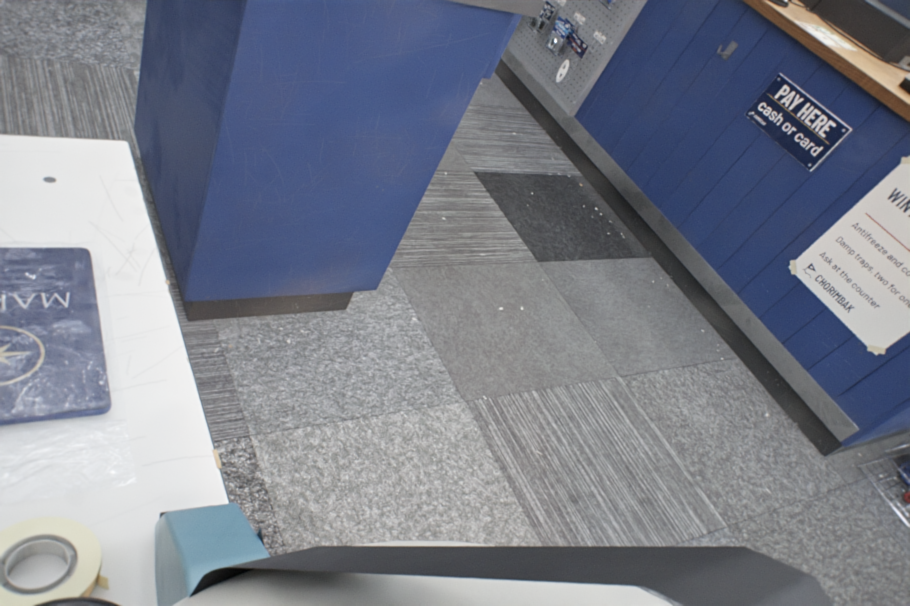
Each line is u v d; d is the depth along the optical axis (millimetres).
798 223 2053
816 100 1984
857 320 1931
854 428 1958
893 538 1915
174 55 1452
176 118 1477
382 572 53
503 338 1948
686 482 1796
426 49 1241
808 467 2005
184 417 468
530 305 2096
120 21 2438
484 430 1688
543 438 1735
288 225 1470
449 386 1751
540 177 2679
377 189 1483
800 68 2016
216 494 438
